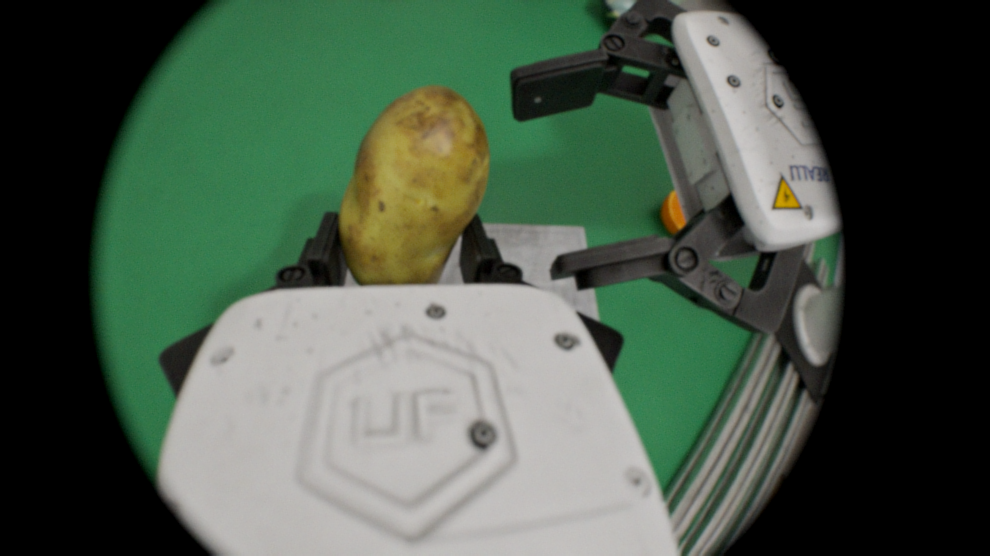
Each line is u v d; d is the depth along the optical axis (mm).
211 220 315
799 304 415
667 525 51
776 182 97
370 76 404
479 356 74
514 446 58
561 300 95
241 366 66
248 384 62
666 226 427
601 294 393
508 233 385
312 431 57
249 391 61
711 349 410
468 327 81
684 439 367
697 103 121
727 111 101
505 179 406
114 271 277
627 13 131
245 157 340
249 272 311
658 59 122
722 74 103
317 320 78
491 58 458
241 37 379
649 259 119
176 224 305
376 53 416
